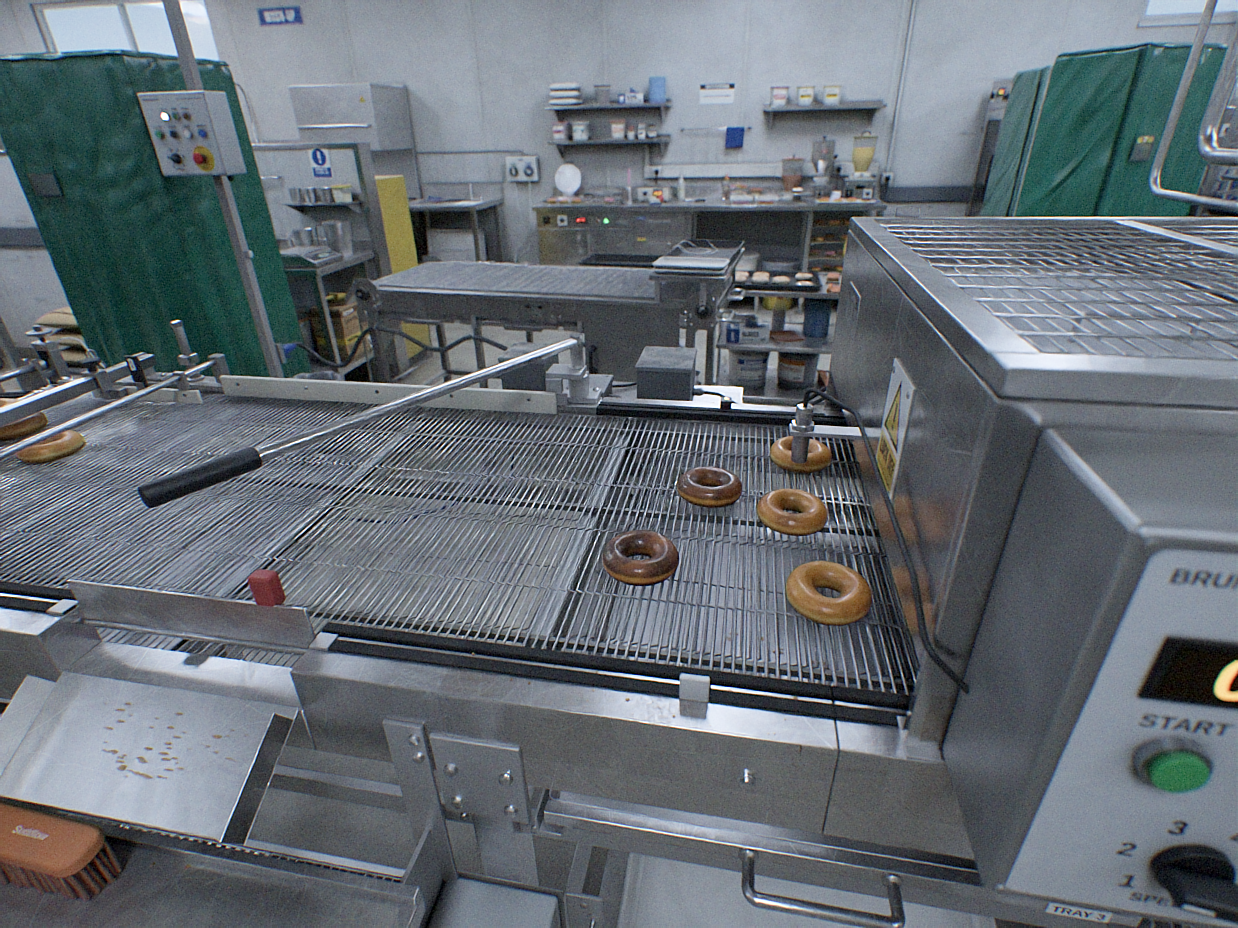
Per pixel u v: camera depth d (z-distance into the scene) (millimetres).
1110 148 3124
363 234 3908
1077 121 3248
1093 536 311
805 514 800
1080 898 391
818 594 664
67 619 683
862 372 791
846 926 1014
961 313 470
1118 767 340
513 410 1166
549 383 1139
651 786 579
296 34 6008
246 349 2995
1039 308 662
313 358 3914
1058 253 937
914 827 538
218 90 2744
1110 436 358
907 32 5140
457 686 581
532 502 901
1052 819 366
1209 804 340
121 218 2629
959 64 5171
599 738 562
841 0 5126
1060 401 371
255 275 2755
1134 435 358
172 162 2436
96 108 2434
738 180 5864
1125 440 353
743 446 1038
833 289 3194
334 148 3696
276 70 6190
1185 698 309
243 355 2975
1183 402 356
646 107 5736
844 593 669
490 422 1156
